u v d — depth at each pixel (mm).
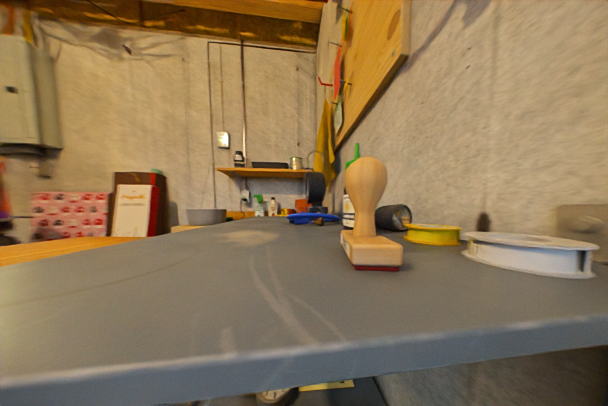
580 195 111
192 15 1193
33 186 1119
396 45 277
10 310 56
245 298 63
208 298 63
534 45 132
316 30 1331
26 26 1019
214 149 1241
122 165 1174
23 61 967
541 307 56
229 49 1205
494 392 161
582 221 107
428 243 155
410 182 273
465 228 186
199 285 74
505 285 72
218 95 1218
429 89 232
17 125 981
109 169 1166
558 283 74
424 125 242
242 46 1204
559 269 82
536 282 75
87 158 1145
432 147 229
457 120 194
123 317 52
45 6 1096
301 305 58
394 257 86
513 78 144
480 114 170
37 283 77
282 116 1284
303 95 1292
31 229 1060
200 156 1232
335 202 758
